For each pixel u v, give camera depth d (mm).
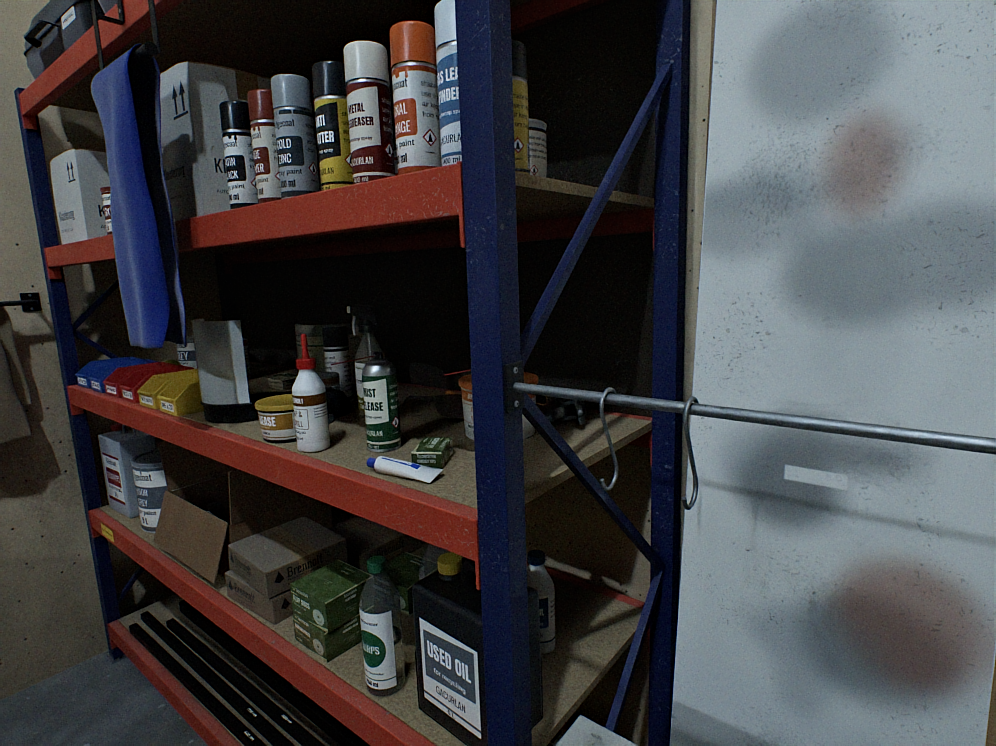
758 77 924
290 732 1465
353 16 1236
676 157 1044
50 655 1938
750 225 940
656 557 1148
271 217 924
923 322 800
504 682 744
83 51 1322
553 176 1261
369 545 1462
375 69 791
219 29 1274
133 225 1045
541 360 1360
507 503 694
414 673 1076
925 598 811
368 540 1489
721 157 965
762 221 929
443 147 707
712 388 990
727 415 520
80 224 1649
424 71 738
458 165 655
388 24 1282
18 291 1797
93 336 1967
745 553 966
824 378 881
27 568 1870
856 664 869
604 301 1229
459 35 628
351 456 1008
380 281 1688
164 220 1111
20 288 1800
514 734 749
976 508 772
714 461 993
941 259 785
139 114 1108
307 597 1129
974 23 753
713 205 977
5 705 1816
